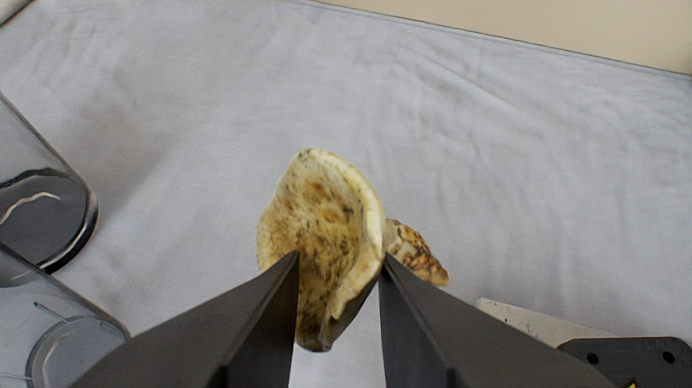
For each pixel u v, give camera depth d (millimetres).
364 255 98
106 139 290
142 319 221
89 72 328
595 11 322
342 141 293
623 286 237
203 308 77
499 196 270
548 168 284
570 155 291
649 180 280
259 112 307
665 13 308
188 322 71
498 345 64
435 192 271
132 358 58
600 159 290
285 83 326
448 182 276
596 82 335
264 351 79
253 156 284
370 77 332
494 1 339
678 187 277
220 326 69
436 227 256
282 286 96
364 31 365
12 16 368
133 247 244
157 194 265
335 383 206
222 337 65
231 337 65
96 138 290
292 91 321
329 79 329
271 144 291
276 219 137
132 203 261
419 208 264
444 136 298
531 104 319
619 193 274
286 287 101
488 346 63
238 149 287
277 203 135
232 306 78
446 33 366
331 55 346
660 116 315
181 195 265
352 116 307
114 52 342
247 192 268
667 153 294
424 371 69
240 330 68
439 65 342
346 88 324
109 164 278
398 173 279
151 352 60
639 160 290
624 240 254
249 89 321
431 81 330
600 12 322
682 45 324
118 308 224
